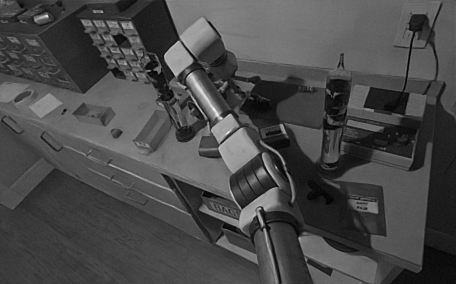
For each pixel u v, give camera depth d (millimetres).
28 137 1605
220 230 1415
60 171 2184
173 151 821
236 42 949
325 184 643
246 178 457
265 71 966
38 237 1804
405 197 583
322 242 953
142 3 922
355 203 584
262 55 937
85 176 1677
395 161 612
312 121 766
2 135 1871
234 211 1011
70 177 2114
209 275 1414
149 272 1491
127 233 1681
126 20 873
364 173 640
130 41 947
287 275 314
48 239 1776
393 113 652
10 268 1693
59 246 1723
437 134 842
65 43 1044
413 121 633
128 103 1042
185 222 1279
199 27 584
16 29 1051
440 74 707
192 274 1436
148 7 903
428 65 705
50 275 1605
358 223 557
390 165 629
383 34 701
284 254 337
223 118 539
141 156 836
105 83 1180
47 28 980
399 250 519
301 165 692
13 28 1068
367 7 672
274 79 948
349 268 882
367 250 545
